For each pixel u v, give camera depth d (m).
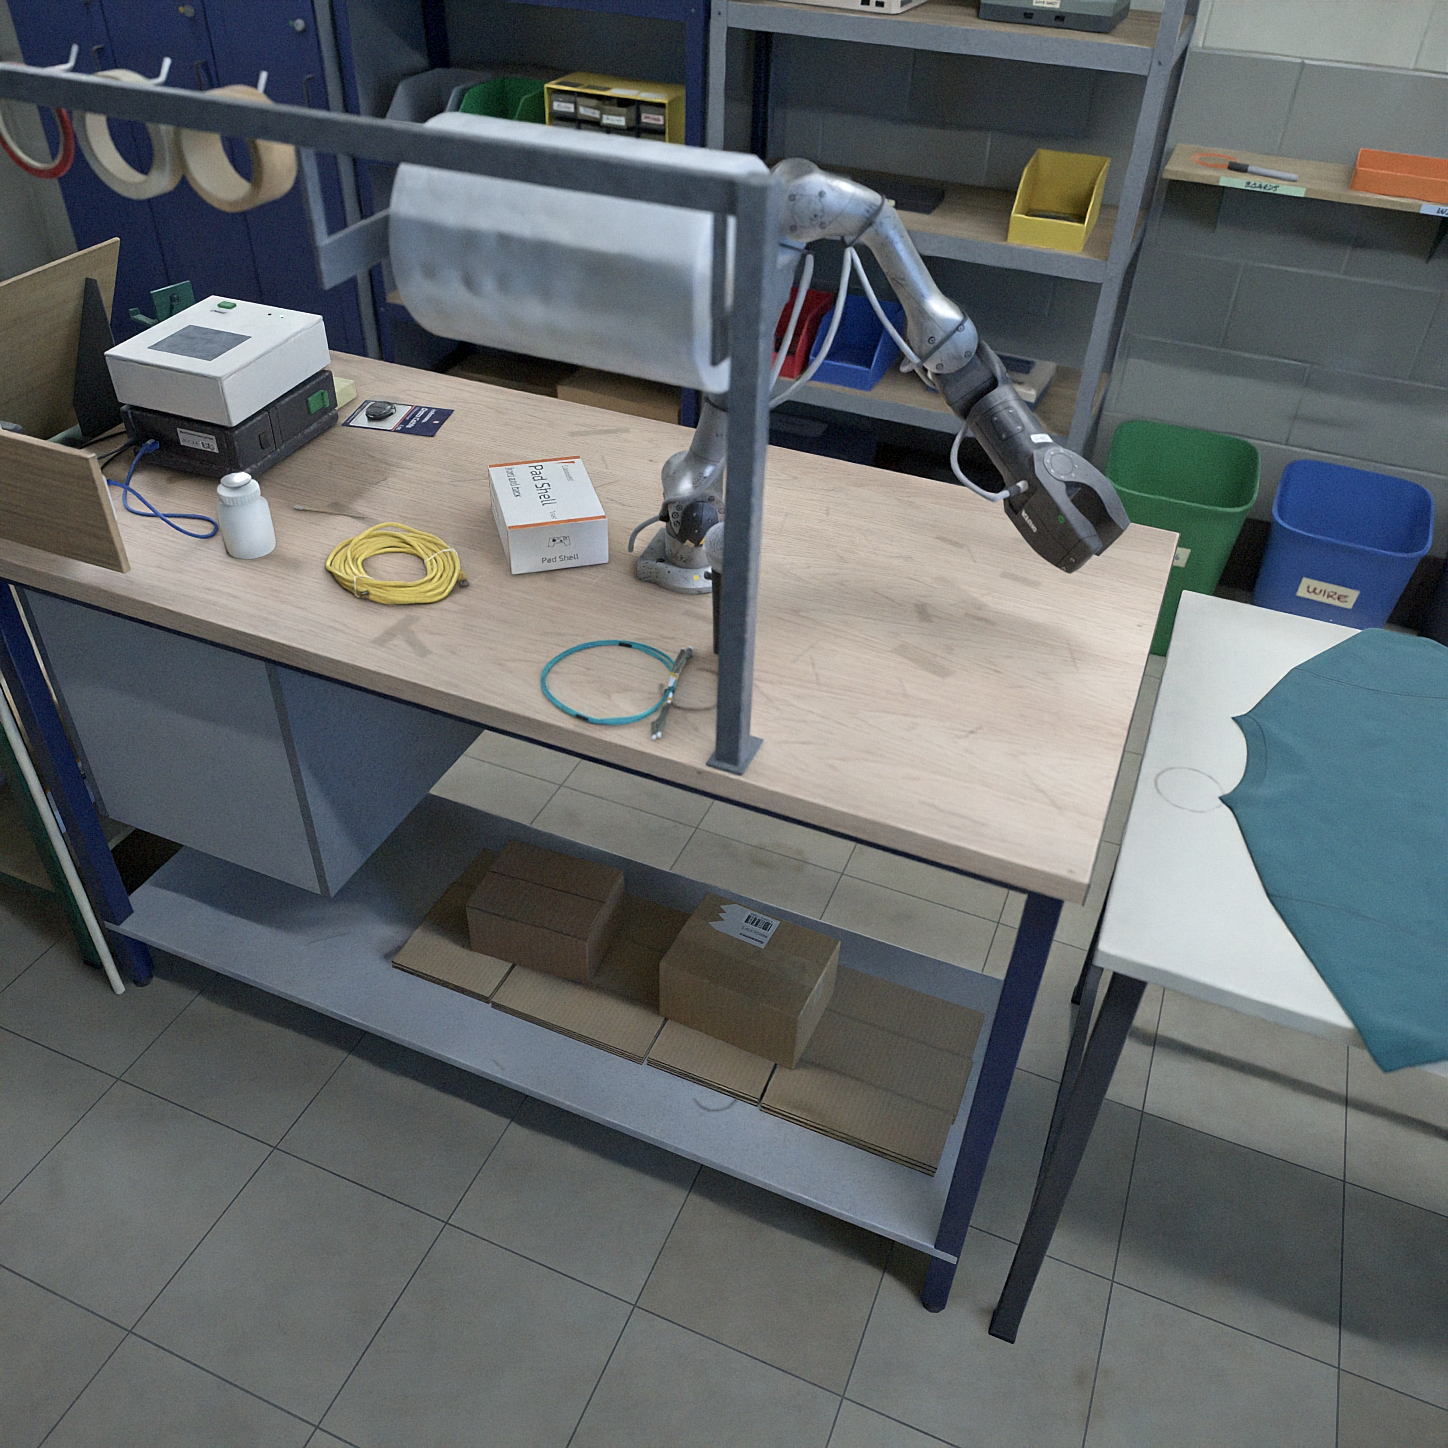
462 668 1.372
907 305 1.358
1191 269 2.814
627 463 1.758
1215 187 2.702
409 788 1.905
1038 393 2.807
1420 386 2.769
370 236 1.158
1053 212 2.717
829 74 2.876
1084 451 3.139
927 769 1.264
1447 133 2.489
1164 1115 1.978
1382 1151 1.940
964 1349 1.684
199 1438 1.569
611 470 1.741
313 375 1.760
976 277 3.009
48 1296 1.702
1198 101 2.623
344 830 1.767
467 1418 1.597
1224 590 3.198
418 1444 1.571
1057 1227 1.825
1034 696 1.364
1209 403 2.966
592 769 2.583
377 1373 1.636
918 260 1.329
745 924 1.868
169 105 1.072
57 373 1.827
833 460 1.785
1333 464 2.887
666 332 1.072
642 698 1.340
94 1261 1.742
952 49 2.383
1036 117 2.759
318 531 1.589
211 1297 1.707
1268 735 1.442
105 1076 1.975
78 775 1.842
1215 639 1.602
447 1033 1.865
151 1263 1.742
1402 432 2.837
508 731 1.379
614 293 1.068
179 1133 1.901
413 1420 1.593
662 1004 1.862
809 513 1.663
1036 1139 1.937
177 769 1.745
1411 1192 1.886
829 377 2.897
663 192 0.944
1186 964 1.178
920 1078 1.808
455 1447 1.570
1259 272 2.764
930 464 3.154
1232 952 1.191
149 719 1.700
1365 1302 1.751
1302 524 2.979
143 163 3.214
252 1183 1.840
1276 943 1.202
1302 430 2.919
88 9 3.016
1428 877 1.272
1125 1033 1.274
